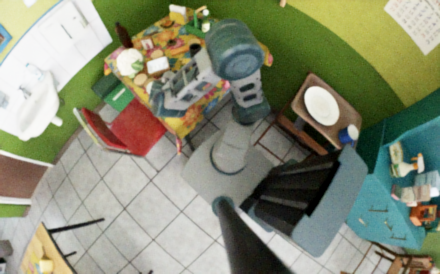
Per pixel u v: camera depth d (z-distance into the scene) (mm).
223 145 556
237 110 504
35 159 1012
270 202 379
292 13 683
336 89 844
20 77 554
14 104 592
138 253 1118
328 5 501
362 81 652
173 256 1134
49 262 400
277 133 1522
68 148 1396
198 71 287
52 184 1244
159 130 1021
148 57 856
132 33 1240
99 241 1114
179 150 808
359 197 743
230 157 545
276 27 836
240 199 577
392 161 541
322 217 209
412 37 254
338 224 204
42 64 683
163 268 1087
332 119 688
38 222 1050
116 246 1119
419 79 329
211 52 255
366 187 638
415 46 265
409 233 421
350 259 1066
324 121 680
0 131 526
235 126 584
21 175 921
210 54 262
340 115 718
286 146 1482
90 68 1125
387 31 353
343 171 234
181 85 329
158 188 1328
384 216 607
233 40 223
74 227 778
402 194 475
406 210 454
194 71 297
